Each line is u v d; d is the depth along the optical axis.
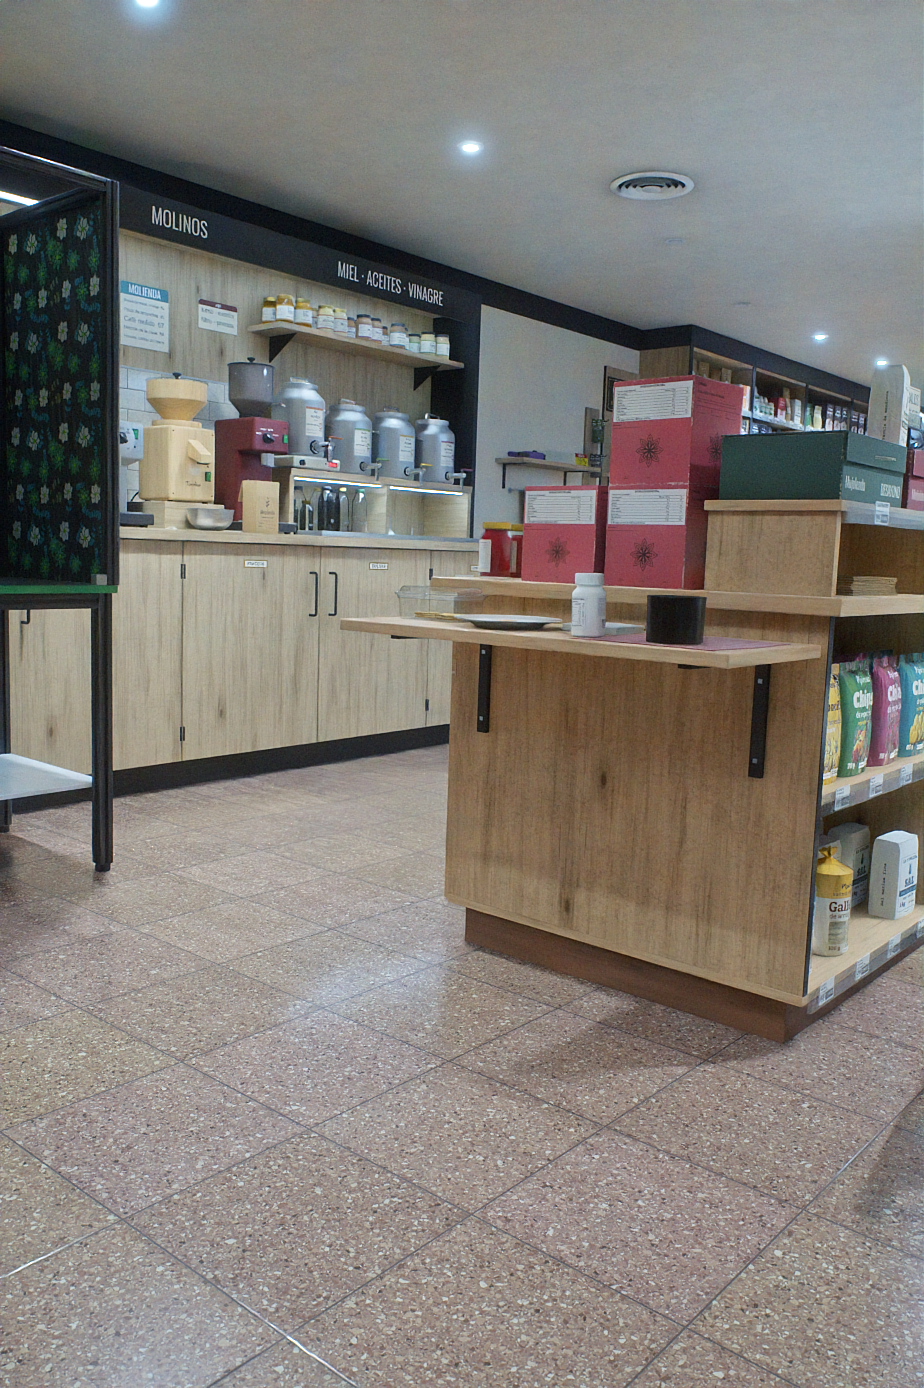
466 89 3.412
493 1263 1.360
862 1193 1.540
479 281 5.694
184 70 3.344
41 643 3.460
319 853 3.165
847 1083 1.866
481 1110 1.734
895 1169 1.604
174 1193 1.484
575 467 6.186
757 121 3.582
